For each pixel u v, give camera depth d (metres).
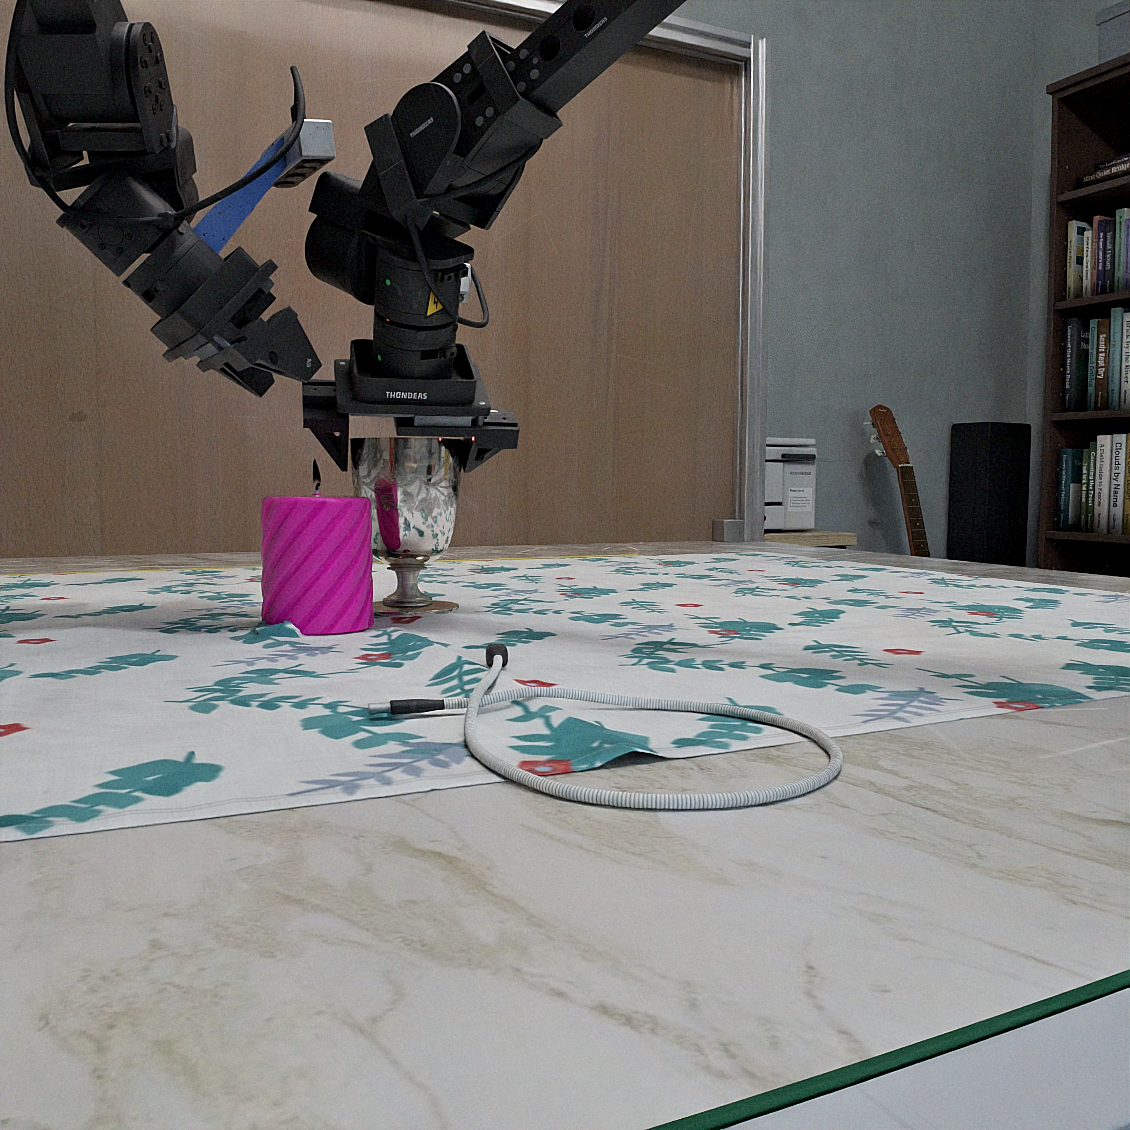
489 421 0.716
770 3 2.456
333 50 1.362
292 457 1.387
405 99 0.608
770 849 0.276
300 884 0.250
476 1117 0.157
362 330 1.414
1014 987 0.198
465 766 0.353
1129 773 0.346
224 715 0.424
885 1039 0.180
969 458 2.729
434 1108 0.160
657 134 1.586
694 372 1.651
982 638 0.631
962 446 2.750
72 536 1.276
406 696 0.466
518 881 0.254
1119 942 0.217
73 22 0.530
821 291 2.590
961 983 0.200
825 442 2.635
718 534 1.674
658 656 0.576
